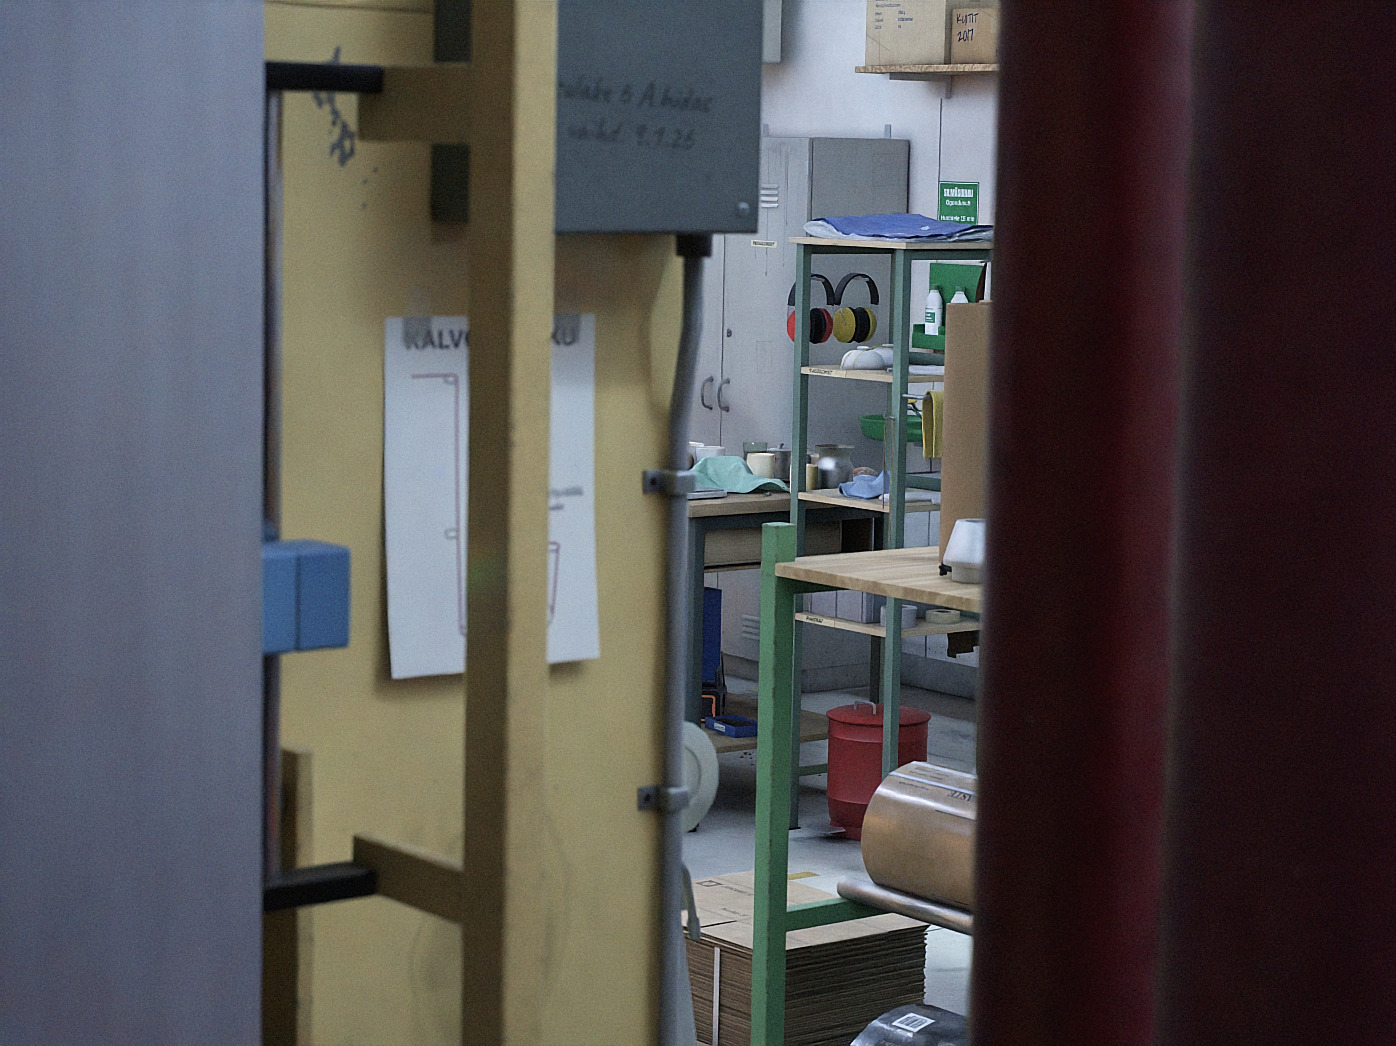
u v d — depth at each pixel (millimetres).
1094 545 1107
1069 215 1096
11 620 1437
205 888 1517
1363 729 935
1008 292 1115
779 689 4288
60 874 1467
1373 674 933
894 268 8495
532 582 1545
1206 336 952
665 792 1937
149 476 1474
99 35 1433
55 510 1445
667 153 1814
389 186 1780
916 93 10636
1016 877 1130
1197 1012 970
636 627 1926
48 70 1419
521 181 1515
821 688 10686
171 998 1511
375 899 1826
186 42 1461
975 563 4071
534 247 1524
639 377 1907
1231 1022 960
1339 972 944
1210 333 951
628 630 1922
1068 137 1093
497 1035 1567
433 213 1795
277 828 1615
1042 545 1111
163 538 1482
